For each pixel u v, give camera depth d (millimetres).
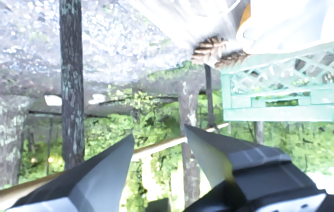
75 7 236
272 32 244
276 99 648
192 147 113
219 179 74
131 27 1198
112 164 88
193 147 110
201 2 190
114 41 1410
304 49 315
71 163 214
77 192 58
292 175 53
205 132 95
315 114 302
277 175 54
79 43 240
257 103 704
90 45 1445
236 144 68
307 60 312
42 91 3537
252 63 390
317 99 301
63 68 224
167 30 251
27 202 53
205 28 250
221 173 69
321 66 297
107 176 81
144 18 1054
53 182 62
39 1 885
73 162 214
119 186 93
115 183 89
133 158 318
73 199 55
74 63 230
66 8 228
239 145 66
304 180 51
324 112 293
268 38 256
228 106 438
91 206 65
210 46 269
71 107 223
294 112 327
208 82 771
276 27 232
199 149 96
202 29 253
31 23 1082
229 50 347
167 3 190
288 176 53
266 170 56
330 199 60
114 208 84
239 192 53
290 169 55
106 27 1179
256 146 62
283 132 9441
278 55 349
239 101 415
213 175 81
